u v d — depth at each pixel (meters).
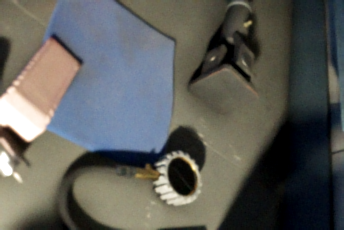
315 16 1.019
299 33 1.019
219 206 0.606
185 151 0.574
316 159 0.778
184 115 0.593
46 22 0.411
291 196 0.768
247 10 0.716
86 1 0.471
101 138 0.449
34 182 0.360
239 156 0.689
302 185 0.766
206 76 0.588
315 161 0.777
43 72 0.372
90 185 0.420
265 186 0.735
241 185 0.670
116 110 0.479
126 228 0.447
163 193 0.498
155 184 0.499
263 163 0.749
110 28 0.500
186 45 0.641
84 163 0.420
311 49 0.957
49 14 0.417
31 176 0.358
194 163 0.538
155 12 0.592
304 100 0.881
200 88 0.610
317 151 0.787
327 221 0.694
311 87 0.889
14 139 0.350
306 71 0.926
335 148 0.793
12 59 0.364
